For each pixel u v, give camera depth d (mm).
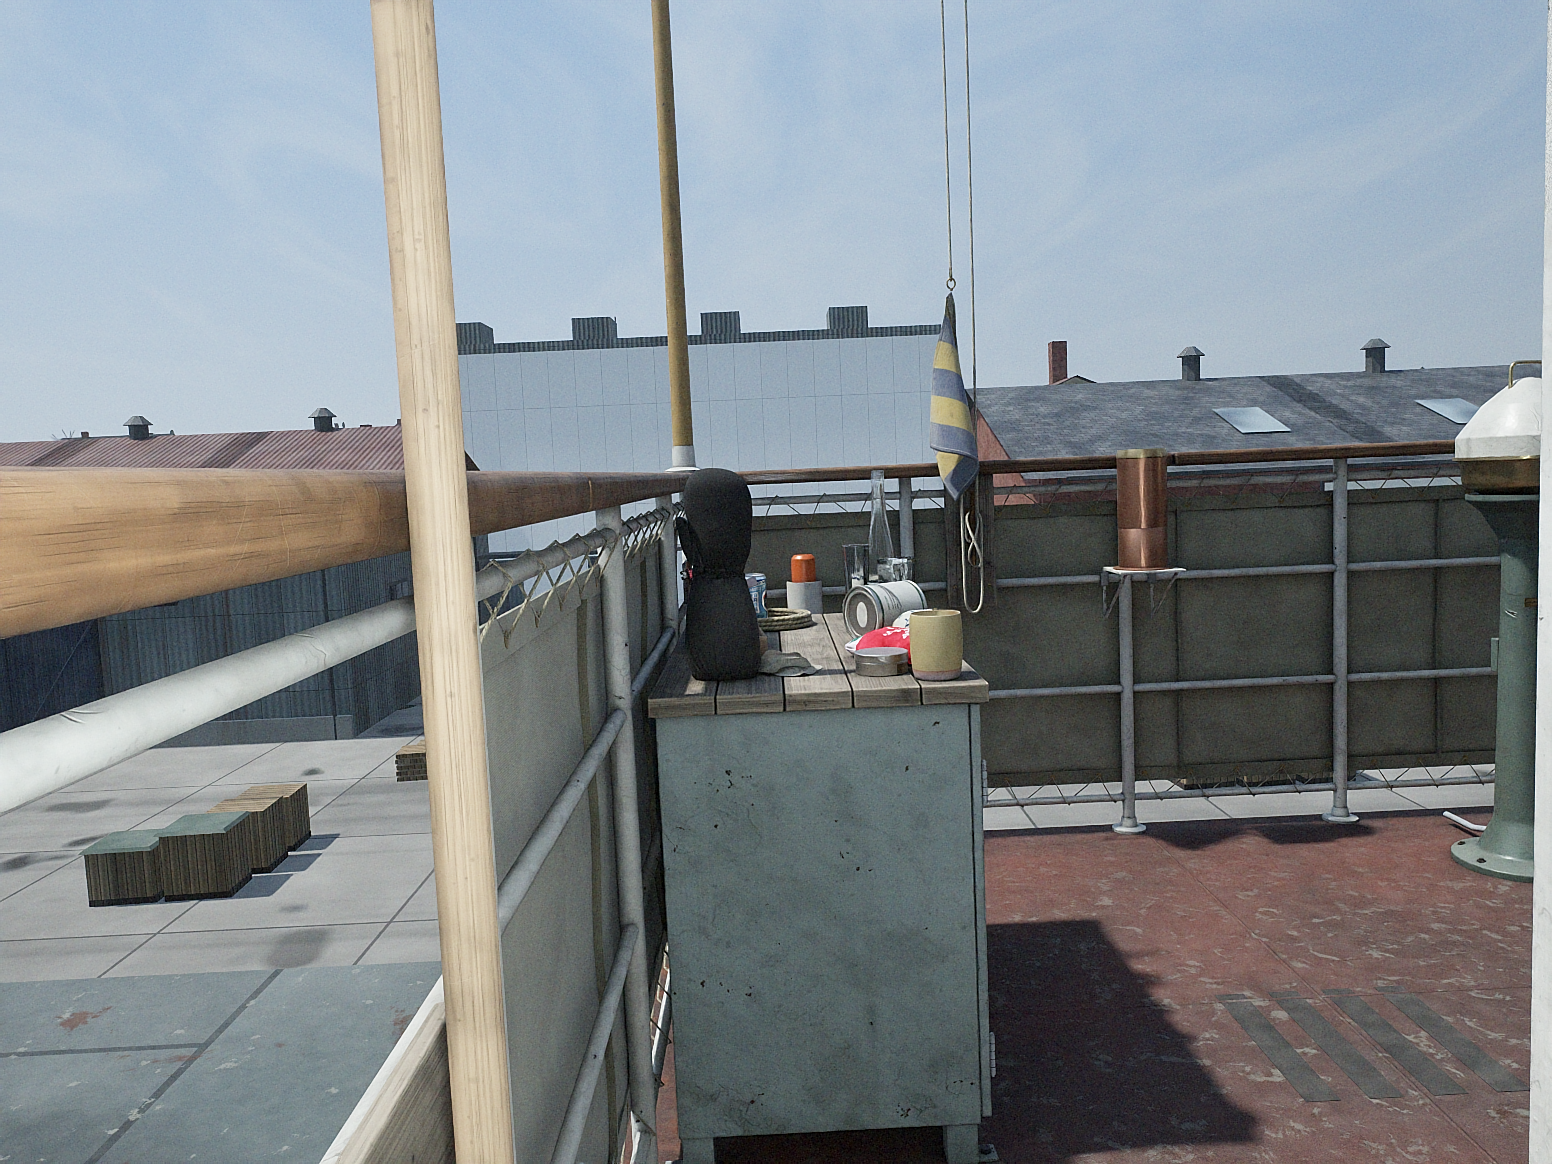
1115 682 3402
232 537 353
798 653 1916
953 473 3157
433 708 502
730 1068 1785
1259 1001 2308
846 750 1742
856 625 2144
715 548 1814
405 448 495
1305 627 3395
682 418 3249
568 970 1378
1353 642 3406
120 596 294
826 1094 1792
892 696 1721
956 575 3286
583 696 1521
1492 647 3024
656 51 3165
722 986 1773
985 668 3396
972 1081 1794
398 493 515
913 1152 1851
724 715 1734
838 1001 1778
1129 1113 1934
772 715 1735
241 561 360
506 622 1082
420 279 484
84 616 284
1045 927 2721
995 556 3360
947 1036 1787
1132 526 3127
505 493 724
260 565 374
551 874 1290
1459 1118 1878
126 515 296
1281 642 3395
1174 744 3414
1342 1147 1814
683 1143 1800
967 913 1769
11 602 250
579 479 1020
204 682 454
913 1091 1794
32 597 257
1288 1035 2169
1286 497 3345
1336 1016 2233
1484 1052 2076
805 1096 1791
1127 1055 2122
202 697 447
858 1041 1785
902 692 1720
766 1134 1797
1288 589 3379
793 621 2397
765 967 1771
